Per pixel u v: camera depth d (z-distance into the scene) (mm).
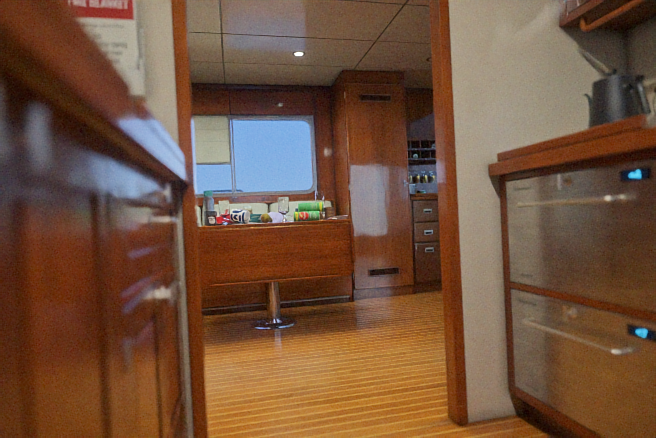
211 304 3411
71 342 438
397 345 2407
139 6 1250
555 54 1569
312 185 4209
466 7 1488
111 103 464
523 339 1426
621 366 1063
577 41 1591
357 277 3787
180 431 1156
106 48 1185
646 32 1559
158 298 894
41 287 377
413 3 2655
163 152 806
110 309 566
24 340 347
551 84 1565
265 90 4102
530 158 1288
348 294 3666
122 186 660
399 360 2158
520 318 1436
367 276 3808
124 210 664
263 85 4097
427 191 4483
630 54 1625
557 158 1181
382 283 3839
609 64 1623
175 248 1208
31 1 283
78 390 450
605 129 1027
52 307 397
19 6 266
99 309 538
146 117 662
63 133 438
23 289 347
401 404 1658
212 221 2769
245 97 4005
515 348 1470
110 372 553
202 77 3812
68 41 346
